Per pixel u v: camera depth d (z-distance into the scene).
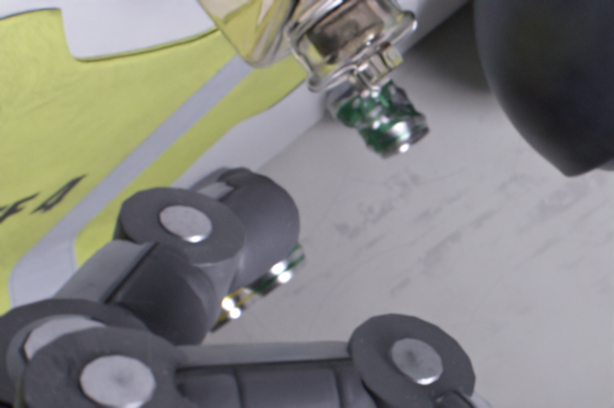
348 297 0.946
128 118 0.382
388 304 0.945
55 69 0.271
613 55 0.519
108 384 0.077
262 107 0.574
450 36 0.829
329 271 0.936
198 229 0.129
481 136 0.863
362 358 0.097
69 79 0.287
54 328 0.101
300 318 0.962
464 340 0.953
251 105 0.544
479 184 0.883
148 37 0.312
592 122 0.551
